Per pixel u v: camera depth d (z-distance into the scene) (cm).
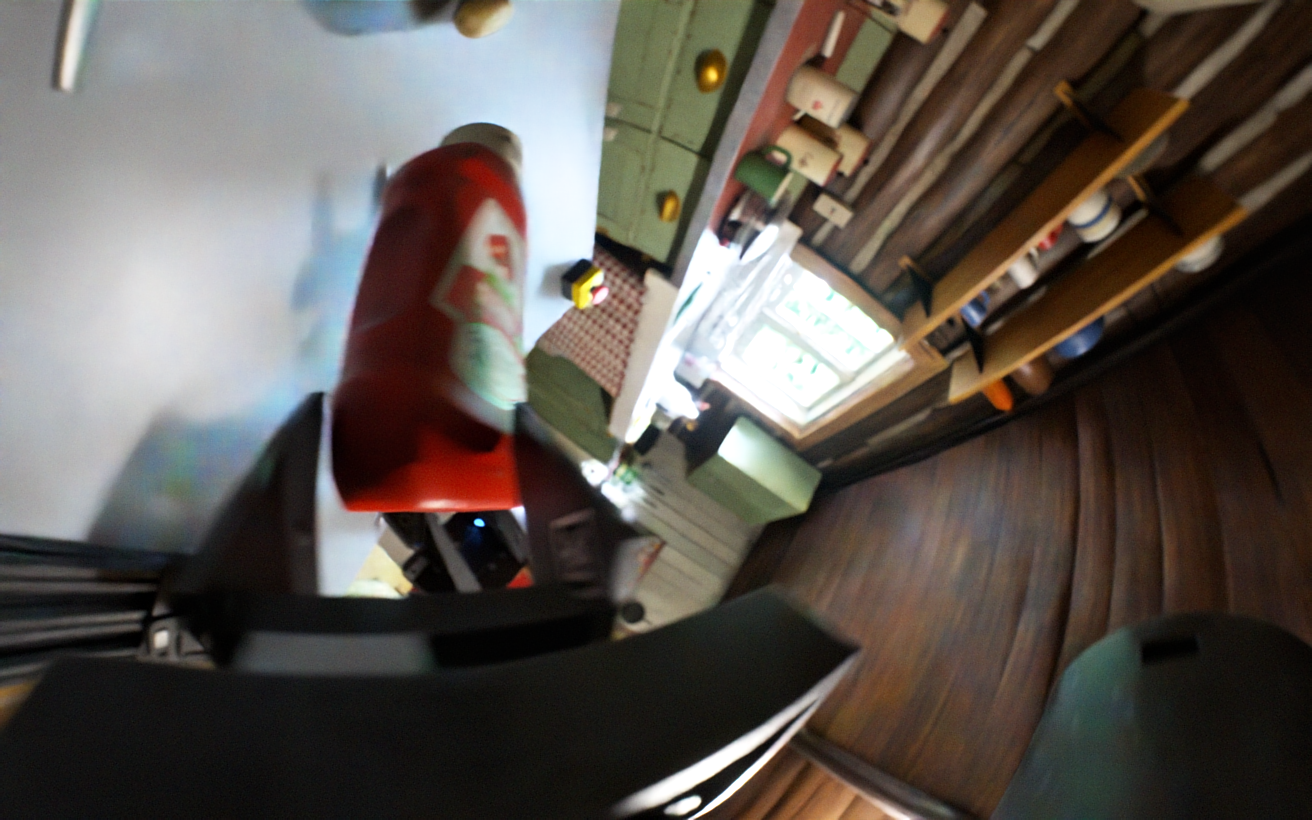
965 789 39.6
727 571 305.5
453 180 9.4
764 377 227.9
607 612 6.0
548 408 258.3
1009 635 64.0
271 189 13.5
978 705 57.3
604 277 103.4
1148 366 46.5
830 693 117.3
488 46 20.5
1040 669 46.8
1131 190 30.1
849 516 205.8
